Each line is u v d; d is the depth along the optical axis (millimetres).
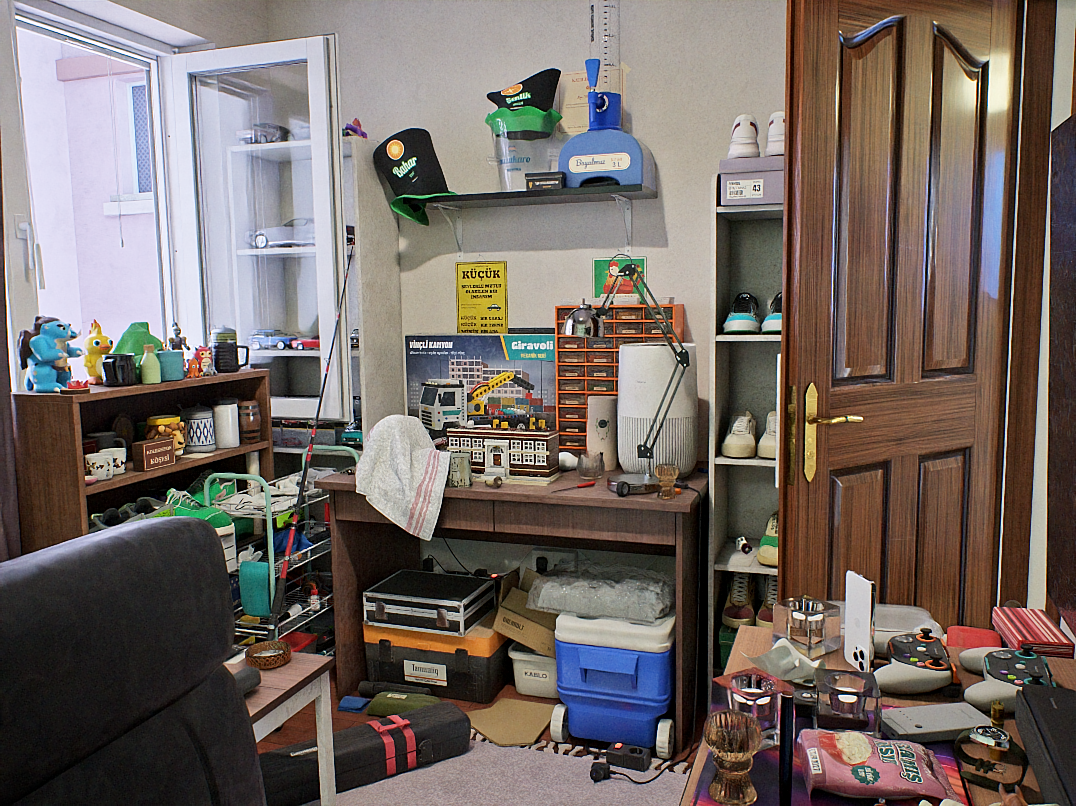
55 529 2313
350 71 3290
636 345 2820
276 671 2108
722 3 2836
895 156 2272
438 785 2369
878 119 2214
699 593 2539
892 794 1004
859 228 2214
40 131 4547
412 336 3186
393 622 2905
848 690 1175
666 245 2983
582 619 2554
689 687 2630
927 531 2471
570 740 2610
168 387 2556
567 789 2339
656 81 2932
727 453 2659
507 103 2884
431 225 3255
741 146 2556
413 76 3211
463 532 3299
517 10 3057
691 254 2959
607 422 2832
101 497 2644
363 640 3005
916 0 2245
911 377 2372
